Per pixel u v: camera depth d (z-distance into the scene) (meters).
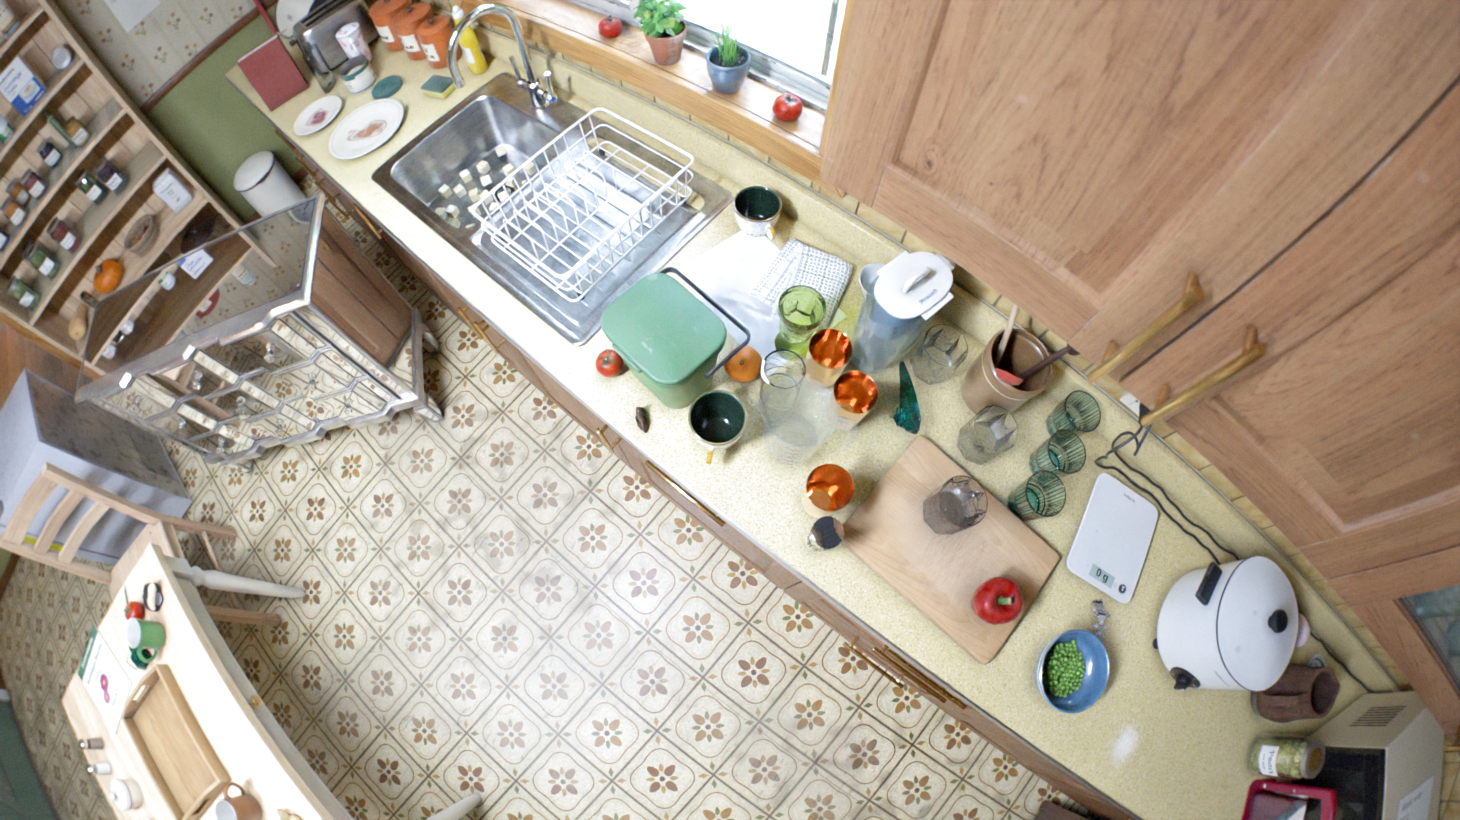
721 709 1.671
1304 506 0.412
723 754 1.617
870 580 0.949
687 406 1.066
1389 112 0.165
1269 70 0.221
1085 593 0.926
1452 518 0.248
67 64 1.030
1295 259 0.288
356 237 2.355
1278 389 0.372
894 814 1.529
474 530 1.876
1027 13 0.319
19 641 1.528
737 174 1.230
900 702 1.667
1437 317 0.203
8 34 0.696
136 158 1.596
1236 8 0.208
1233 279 0.344
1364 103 0.177
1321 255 0.267
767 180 1.179
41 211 1.294
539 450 1.982
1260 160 0.265
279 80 1.394
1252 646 0.676
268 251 1.239
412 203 1.260
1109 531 0.950
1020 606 0.824
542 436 2.000
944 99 0.434
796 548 0.971
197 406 1.398
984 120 0.420
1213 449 0.477
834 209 1.123
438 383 2.077
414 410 1.866
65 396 1.391
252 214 2.381
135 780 0.844
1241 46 0.223
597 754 1.613
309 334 1.310
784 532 0.981
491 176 1.517
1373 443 0.305
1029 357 0.987
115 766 0.847
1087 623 0.905
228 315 1.170
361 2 1.415
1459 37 0.092
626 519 1.895
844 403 1.063
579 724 1.648
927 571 0.931
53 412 1.255
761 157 1.164
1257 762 0.735
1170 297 0.406
